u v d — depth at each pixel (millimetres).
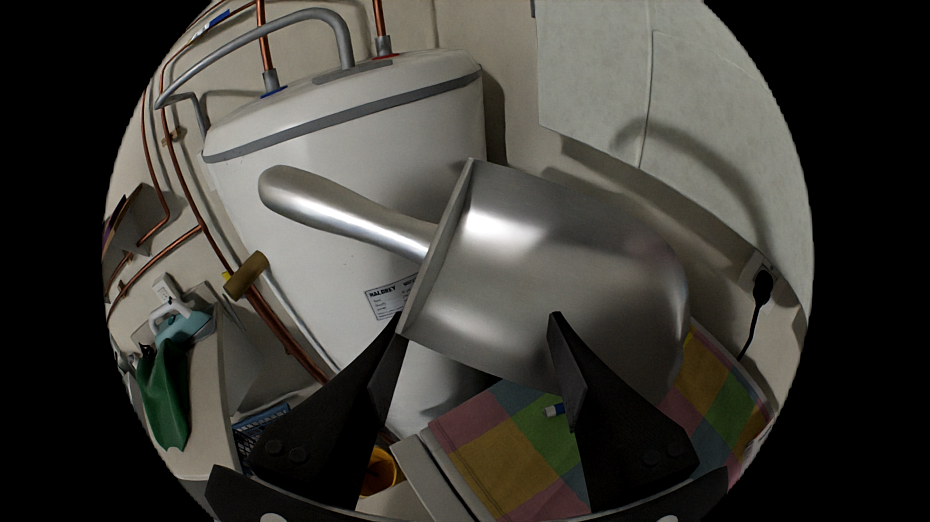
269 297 899
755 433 137
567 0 78
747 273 235
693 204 321
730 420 176
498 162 707
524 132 577
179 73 349
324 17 236
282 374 1110
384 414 81
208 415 476
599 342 122
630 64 75
